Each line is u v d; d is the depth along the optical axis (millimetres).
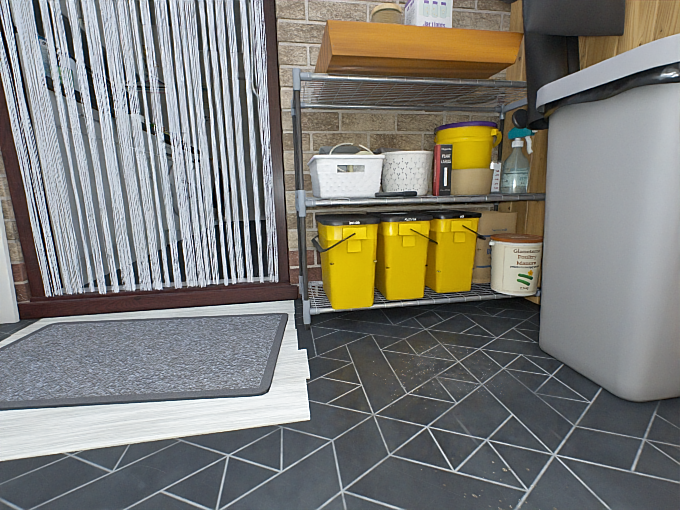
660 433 608
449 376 806
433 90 1143
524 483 511
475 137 1080
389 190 1144
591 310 748
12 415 687
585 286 757
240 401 719
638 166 620
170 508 482
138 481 528
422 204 1440
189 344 979
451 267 1175
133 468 553
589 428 624
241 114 5002
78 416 680
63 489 516
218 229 4155
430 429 630
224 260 1348
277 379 800
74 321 1176
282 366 859
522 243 1107
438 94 1199
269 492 504
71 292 1273
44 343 1005
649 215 615
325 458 566
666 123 577
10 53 1098
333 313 1234
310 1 1220
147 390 753
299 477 530
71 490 514
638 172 621
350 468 545
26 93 1236
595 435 606
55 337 1046
